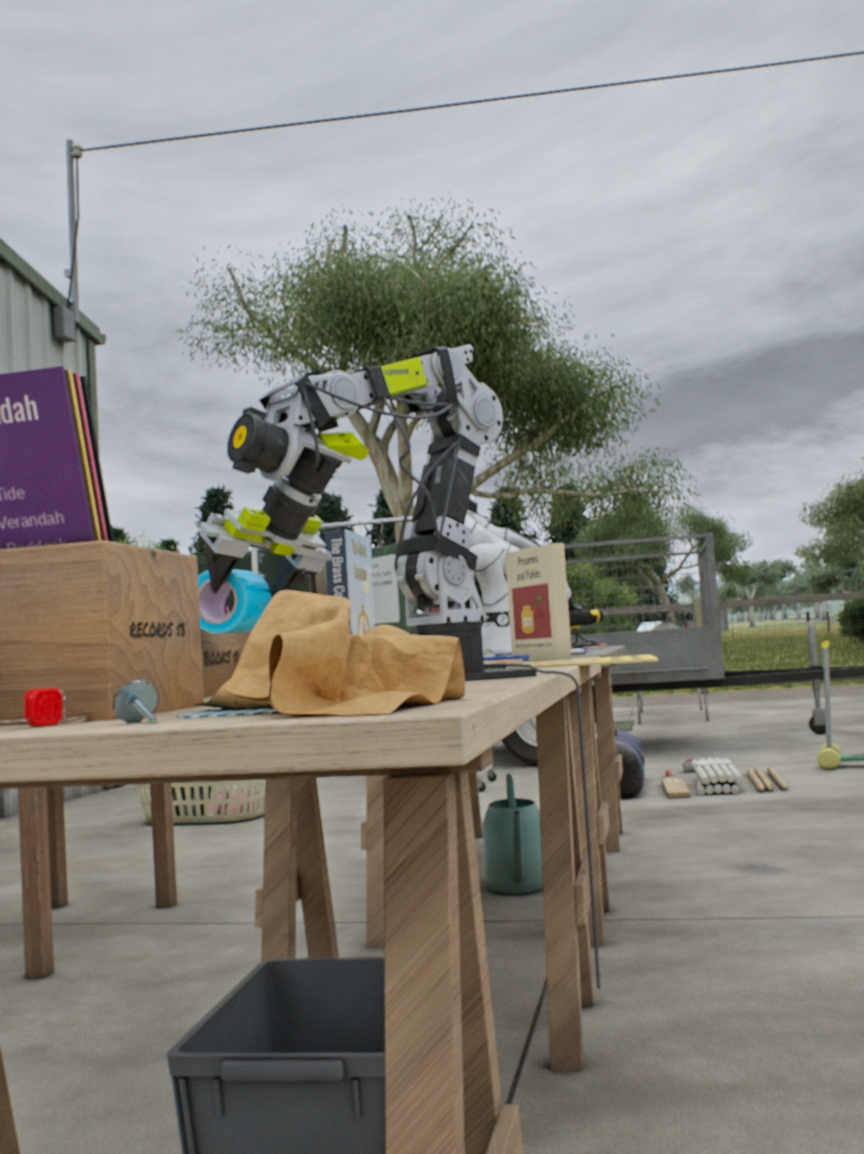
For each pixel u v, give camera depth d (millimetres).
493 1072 1081
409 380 1381
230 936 3114
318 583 6216
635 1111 1802
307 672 835
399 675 895
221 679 1447
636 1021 2225
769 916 2964
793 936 2758
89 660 948
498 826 3438
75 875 4170
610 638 6963
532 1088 1923
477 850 4187
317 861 2405
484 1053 1067
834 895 3144
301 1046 1758
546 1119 1794
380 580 2127
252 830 5006
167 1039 2289
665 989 2413
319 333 29032
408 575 1405
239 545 1292
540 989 2470
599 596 36808
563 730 2159
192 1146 1373
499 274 28688
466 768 984
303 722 760
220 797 5454
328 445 1290
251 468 1246
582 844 2856
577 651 2920
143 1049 2237
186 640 1104
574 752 2924
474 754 767
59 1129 1867
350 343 29892
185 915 3405
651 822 4560
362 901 3452
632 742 5582
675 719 9801
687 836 4198
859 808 4567
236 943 3033
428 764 739
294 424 1261
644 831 4363
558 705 2174
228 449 1265
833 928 2805
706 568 7806
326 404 1289
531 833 3434
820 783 5349
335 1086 1350
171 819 3584
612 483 31352
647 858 3836
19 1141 1827
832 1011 2206
